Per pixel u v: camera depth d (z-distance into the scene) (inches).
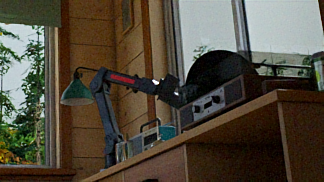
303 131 60.54
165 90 108.26
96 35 158.66
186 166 78.69
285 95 60.98
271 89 64.21
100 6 161.77
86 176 145.70
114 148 109.82
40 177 142.06
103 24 160.26
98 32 159.10
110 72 114.81
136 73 144.41
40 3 155.86
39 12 154.96
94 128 150.51
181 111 80.42
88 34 158.13
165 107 133.34
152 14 140.15
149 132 107.71
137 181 93.18
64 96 128.08
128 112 147.22
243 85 67.13
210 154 79.93
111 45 158.88
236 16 112.32
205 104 74.54
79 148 147.49
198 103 76.25
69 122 148.20
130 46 149.32
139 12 145.61
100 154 148.42
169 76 108.62
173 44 136.32
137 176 93.33
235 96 68.31
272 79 68.32
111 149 109.65
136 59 145.09
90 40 157.72
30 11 154.38
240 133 75.13
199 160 79.23
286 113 60.69
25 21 152.83
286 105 61.00
